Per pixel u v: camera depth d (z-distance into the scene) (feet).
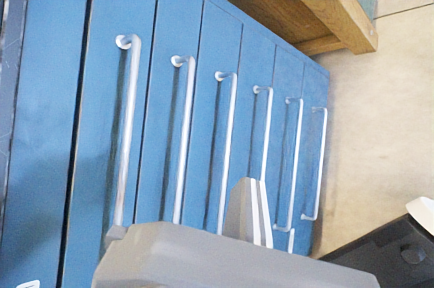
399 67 2.663
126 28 1.057
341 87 3.047
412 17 2.622
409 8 2.646
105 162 1.030
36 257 0.883
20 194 0.839
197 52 1.364
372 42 2.640
